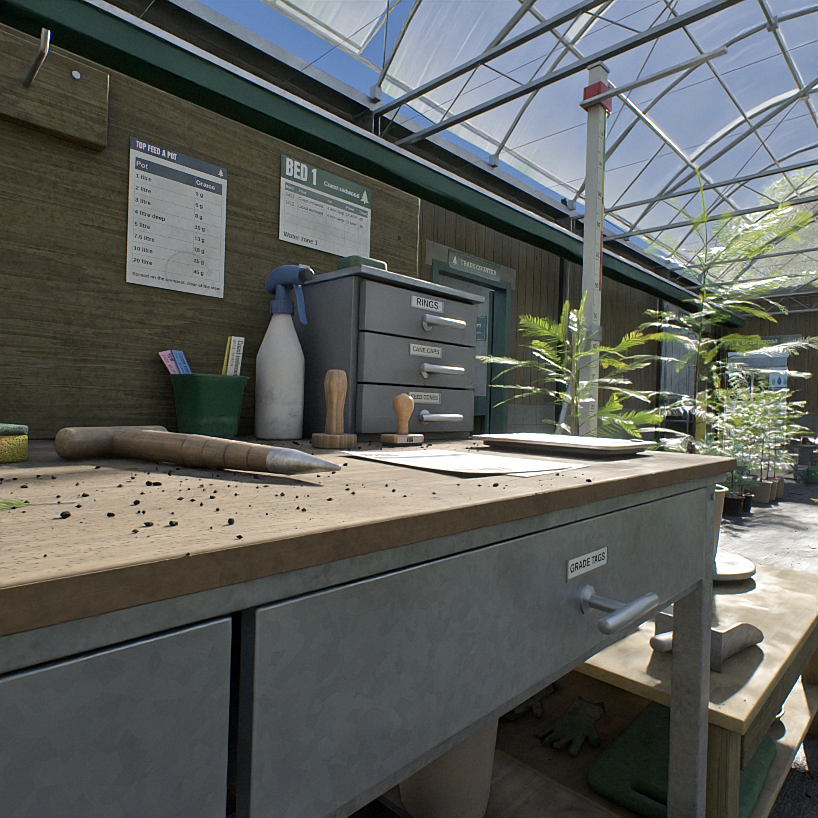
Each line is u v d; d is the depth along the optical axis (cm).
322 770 29.3
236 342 80.1
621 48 281.0
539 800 90.5
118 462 50.6
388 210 116.3
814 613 124.1
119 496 33.6
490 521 36.5
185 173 85.3
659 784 103.2
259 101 307.4
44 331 72.8
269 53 351.1
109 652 21.7
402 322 90.5
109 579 20.0
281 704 27.4
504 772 97.2
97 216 77.0
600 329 183.8
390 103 399.6
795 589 140.8
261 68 366.4
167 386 84.4
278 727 27.3
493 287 565.5
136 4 310.2
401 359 90.6
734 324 999.2
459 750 81.8
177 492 35.7
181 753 23.9
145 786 22.8
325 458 59.8
